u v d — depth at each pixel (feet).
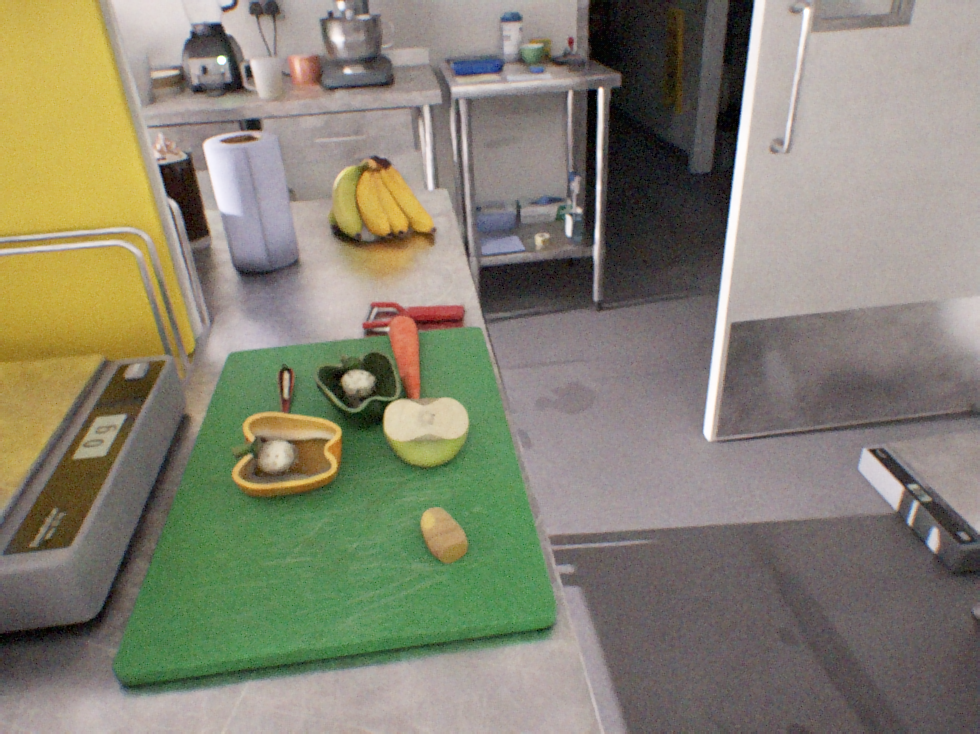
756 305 6.432
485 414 2.366
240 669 1.611
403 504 2.005
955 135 5.883
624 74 18.953
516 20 9.222
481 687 1.549
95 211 2.543
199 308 3.300
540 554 1.816
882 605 5.356
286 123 7.921
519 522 1.920
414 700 1.531
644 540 6.051
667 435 7.294
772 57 5.399
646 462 6.940
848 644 5.082
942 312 6.715
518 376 8.425
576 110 10.312
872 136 5.799
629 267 11.009
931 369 7.028
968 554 5.466
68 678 1.622
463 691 1.543
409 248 3.820
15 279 2.624
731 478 6.676
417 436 2.068
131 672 1.577
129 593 1.831
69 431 2.090
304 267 3.665
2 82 2.313
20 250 2.395
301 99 7.855
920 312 6.685
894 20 5.369
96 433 2.067
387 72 8.324
